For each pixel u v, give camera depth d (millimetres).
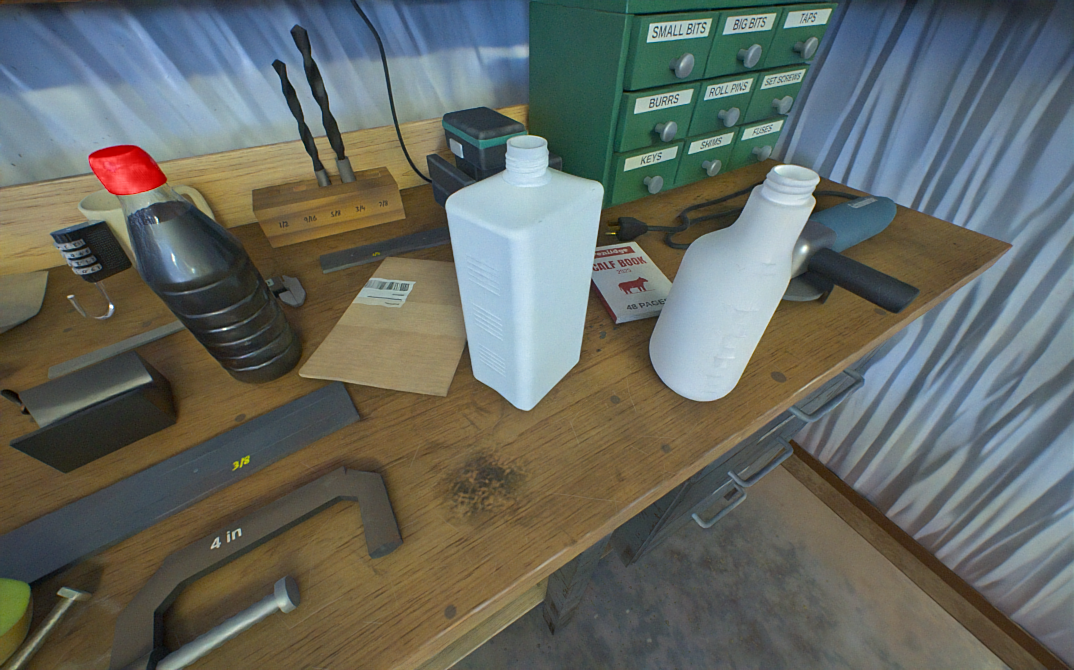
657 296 437
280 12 617
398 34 713
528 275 230
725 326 280
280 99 675
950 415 868
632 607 981
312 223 533
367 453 310
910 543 1058
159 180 249
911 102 741
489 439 319
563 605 661
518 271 227
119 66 567
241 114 662
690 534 1105
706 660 907
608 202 608
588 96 535
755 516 1141
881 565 1049
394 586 245
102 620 232
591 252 281
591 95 529
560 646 925
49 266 494
